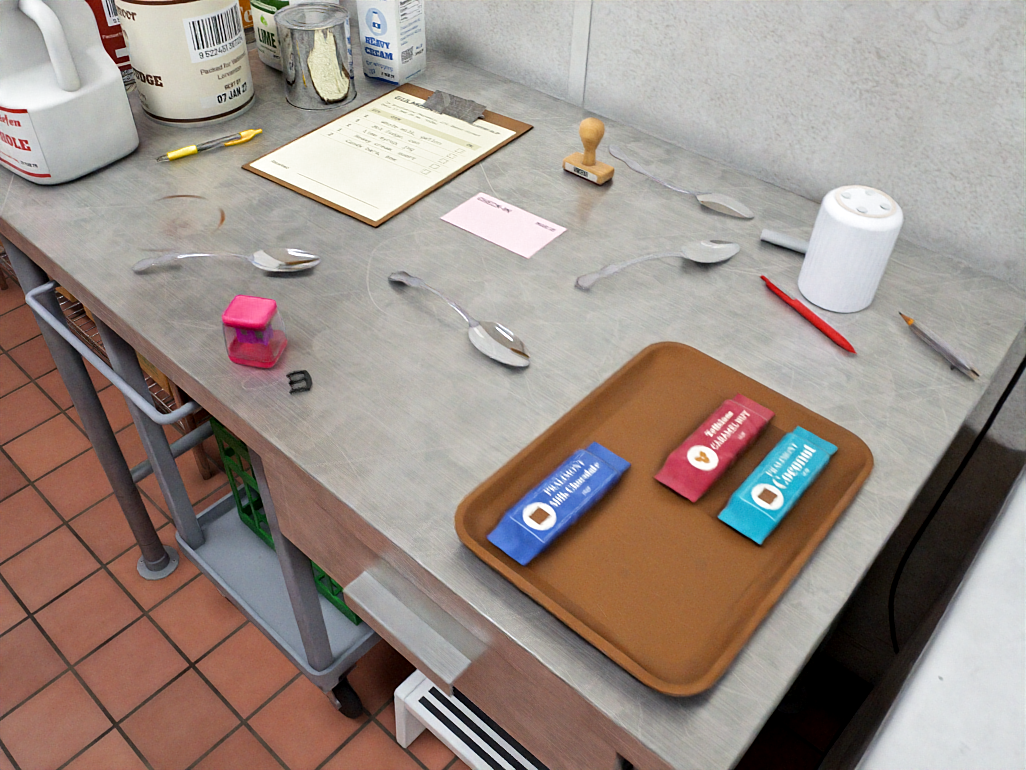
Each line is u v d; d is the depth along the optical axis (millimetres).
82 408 1345
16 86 948
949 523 1141
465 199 1009
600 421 736
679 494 679
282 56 1138
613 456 696
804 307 858
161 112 1119
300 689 1490
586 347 816
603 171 1034
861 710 1142
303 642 1280
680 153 1110
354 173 1041
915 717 600
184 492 1421
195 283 874
